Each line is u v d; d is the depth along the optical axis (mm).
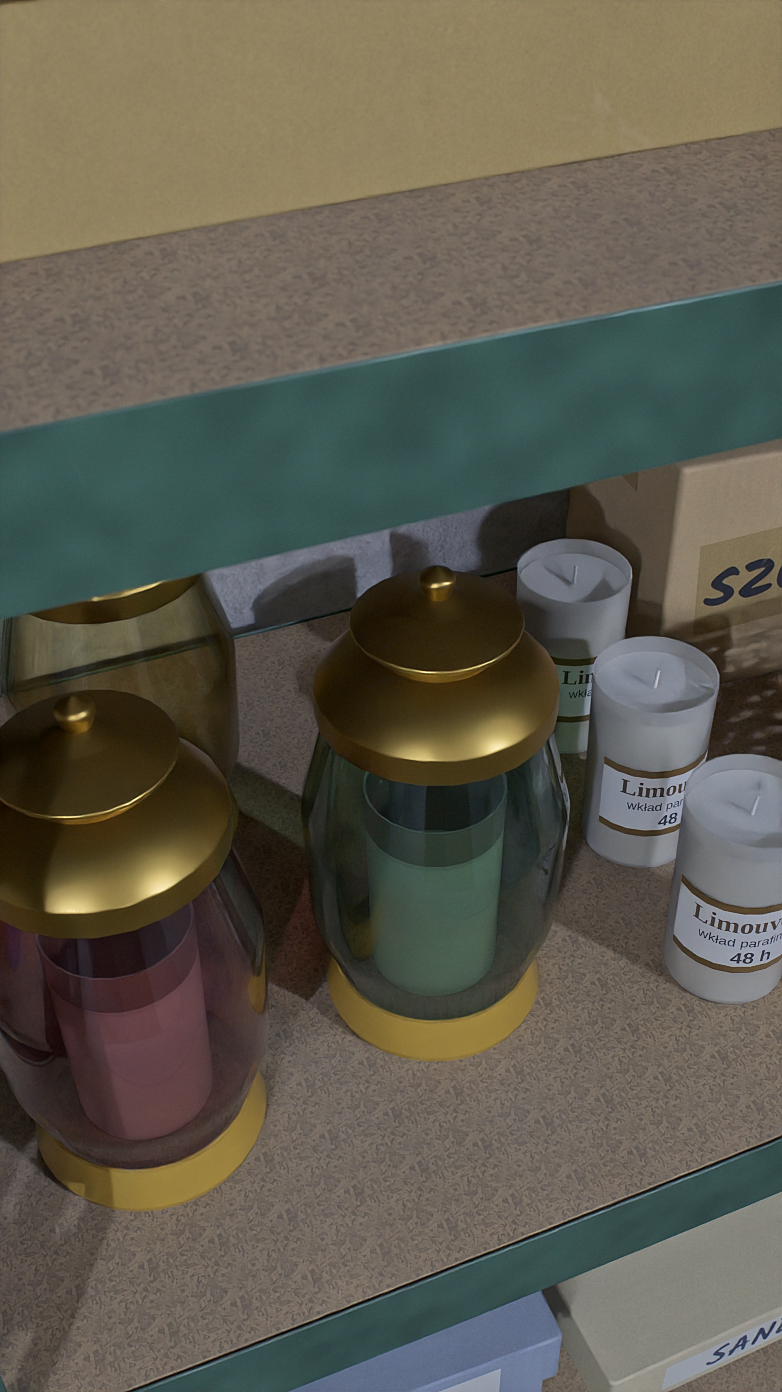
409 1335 544
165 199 339
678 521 707
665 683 650
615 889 673
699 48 375
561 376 313
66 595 297
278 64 332
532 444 320
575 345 309
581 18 356
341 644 528
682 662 661
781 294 322
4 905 450
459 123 359
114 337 303
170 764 455
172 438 285
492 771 504
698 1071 594
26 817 455
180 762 477
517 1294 558
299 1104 584
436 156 362
